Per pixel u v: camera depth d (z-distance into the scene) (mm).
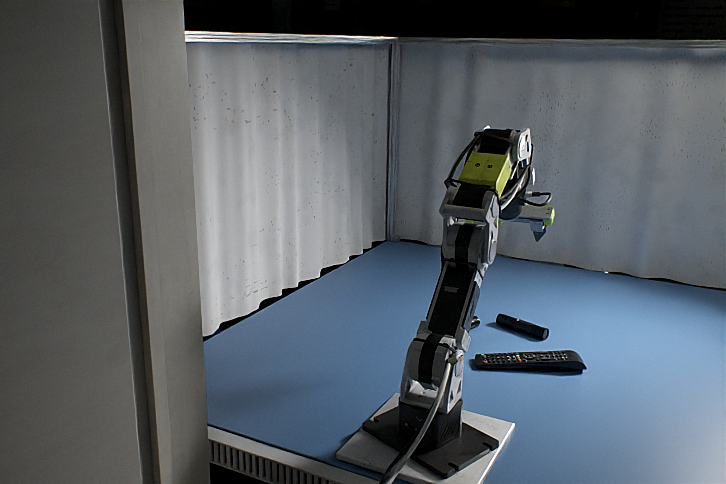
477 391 1263
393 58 2043
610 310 1659
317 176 1777
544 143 1935
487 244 1098
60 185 630
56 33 604
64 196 635
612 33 10003
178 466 918
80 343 677
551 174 1949
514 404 1221
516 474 1024
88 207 660
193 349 910
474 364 1369
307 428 1134
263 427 1135
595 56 1825
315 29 6563
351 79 1891
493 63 1948
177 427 904
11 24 567
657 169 1812
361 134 1962
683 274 1857
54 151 619
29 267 615
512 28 10619
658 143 1797
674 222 1847
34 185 607
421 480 989
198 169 1378
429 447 1043
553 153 1932
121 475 752
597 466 1047
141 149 762
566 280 1863
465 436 1082
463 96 2021
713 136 1742
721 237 1792
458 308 1081
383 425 1108
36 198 611
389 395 1244
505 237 2064
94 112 650
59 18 604
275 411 1184
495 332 1521
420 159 2136
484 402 1225
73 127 632
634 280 1873
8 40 567
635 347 1459
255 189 1557
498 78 1955
